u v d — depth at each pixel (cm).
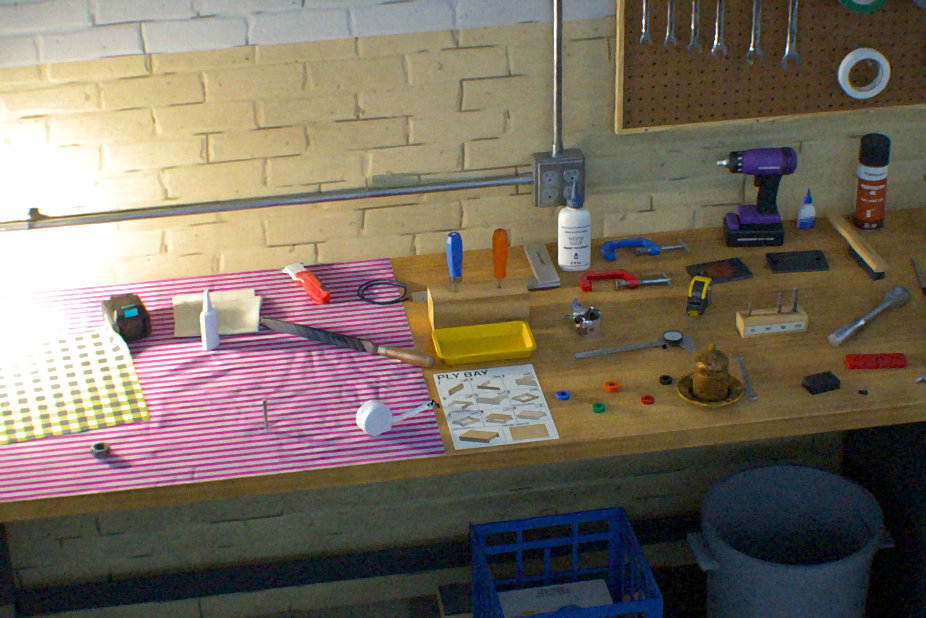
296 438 382.1
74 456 378.0
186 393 395.8
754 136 441.7
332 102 421.3
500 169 435.3
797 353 405.1
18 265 427.2
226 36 410.4
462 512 477.0
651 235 447.4
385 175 431.4
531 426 384.4
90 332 415.5
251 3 407.9
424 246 441.2
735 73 430.7
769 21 426.1
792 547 463.9
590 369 401.2
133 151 419.1
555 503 480.2
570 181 433.1
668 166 441.7
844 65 427.5
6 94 408.4
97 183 421.2
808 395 392.1
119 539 464.7
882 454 455.4
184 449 379.5
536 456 380.6
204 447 380.0
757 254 439.5
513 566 487.2
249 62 414.0
